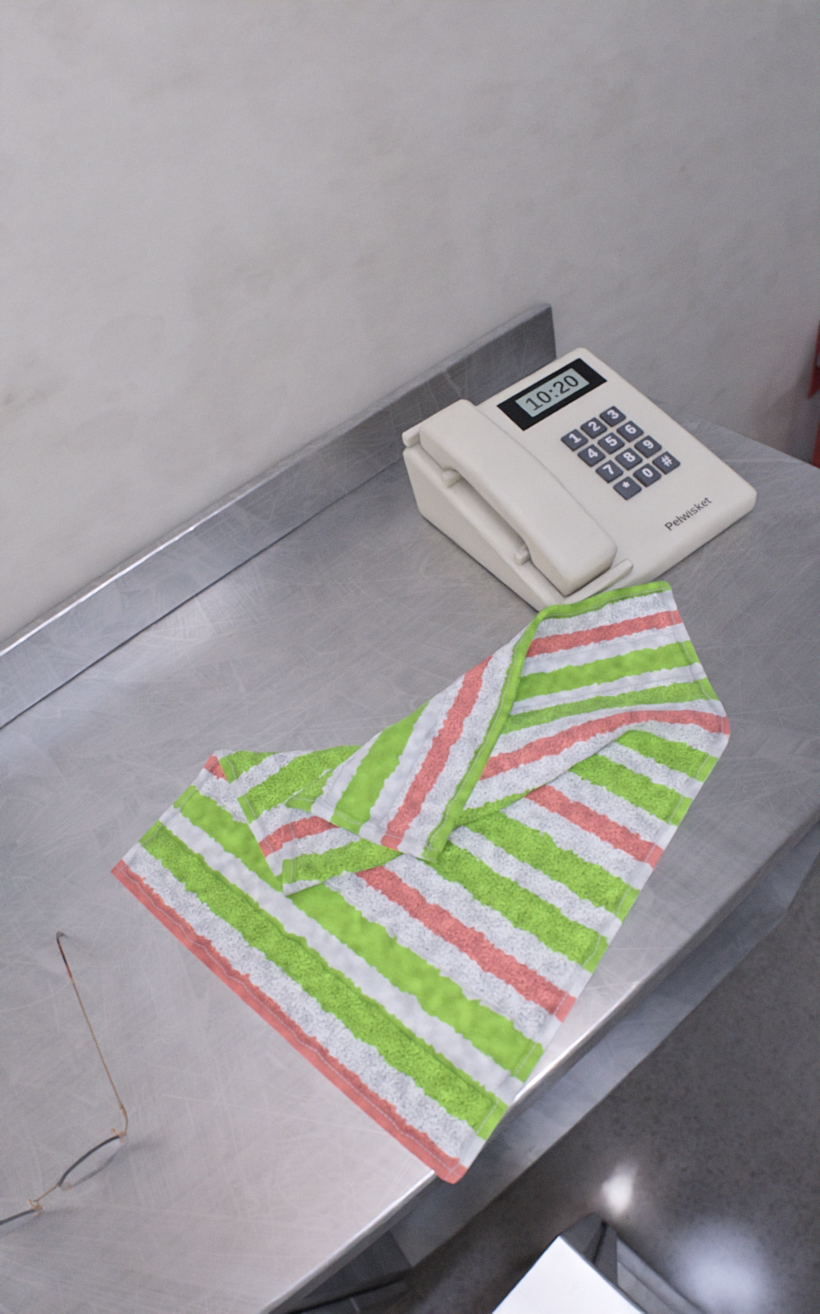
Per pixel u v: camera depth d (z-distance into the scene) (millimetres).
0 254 419
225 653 577
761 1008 1053
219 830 468
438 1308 900
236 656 572
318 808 427
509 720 463
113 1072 387
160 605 614
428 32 493
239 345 549
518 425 571
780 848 386
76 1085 386
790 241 895
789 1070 990
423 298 624
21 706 584
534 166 613
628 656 481
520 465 505
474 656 517
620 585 503
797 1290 813
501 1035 355
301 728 511
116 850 482
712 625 486
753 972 1088
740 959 999
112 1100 377
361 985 386
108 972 427
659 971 363
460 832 429
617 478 542
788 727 427
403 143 534
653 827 404
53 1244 333
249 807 466
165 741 533
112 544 575
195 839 468
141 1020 403
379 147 525
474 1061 350
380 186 543
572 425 568
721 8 625
